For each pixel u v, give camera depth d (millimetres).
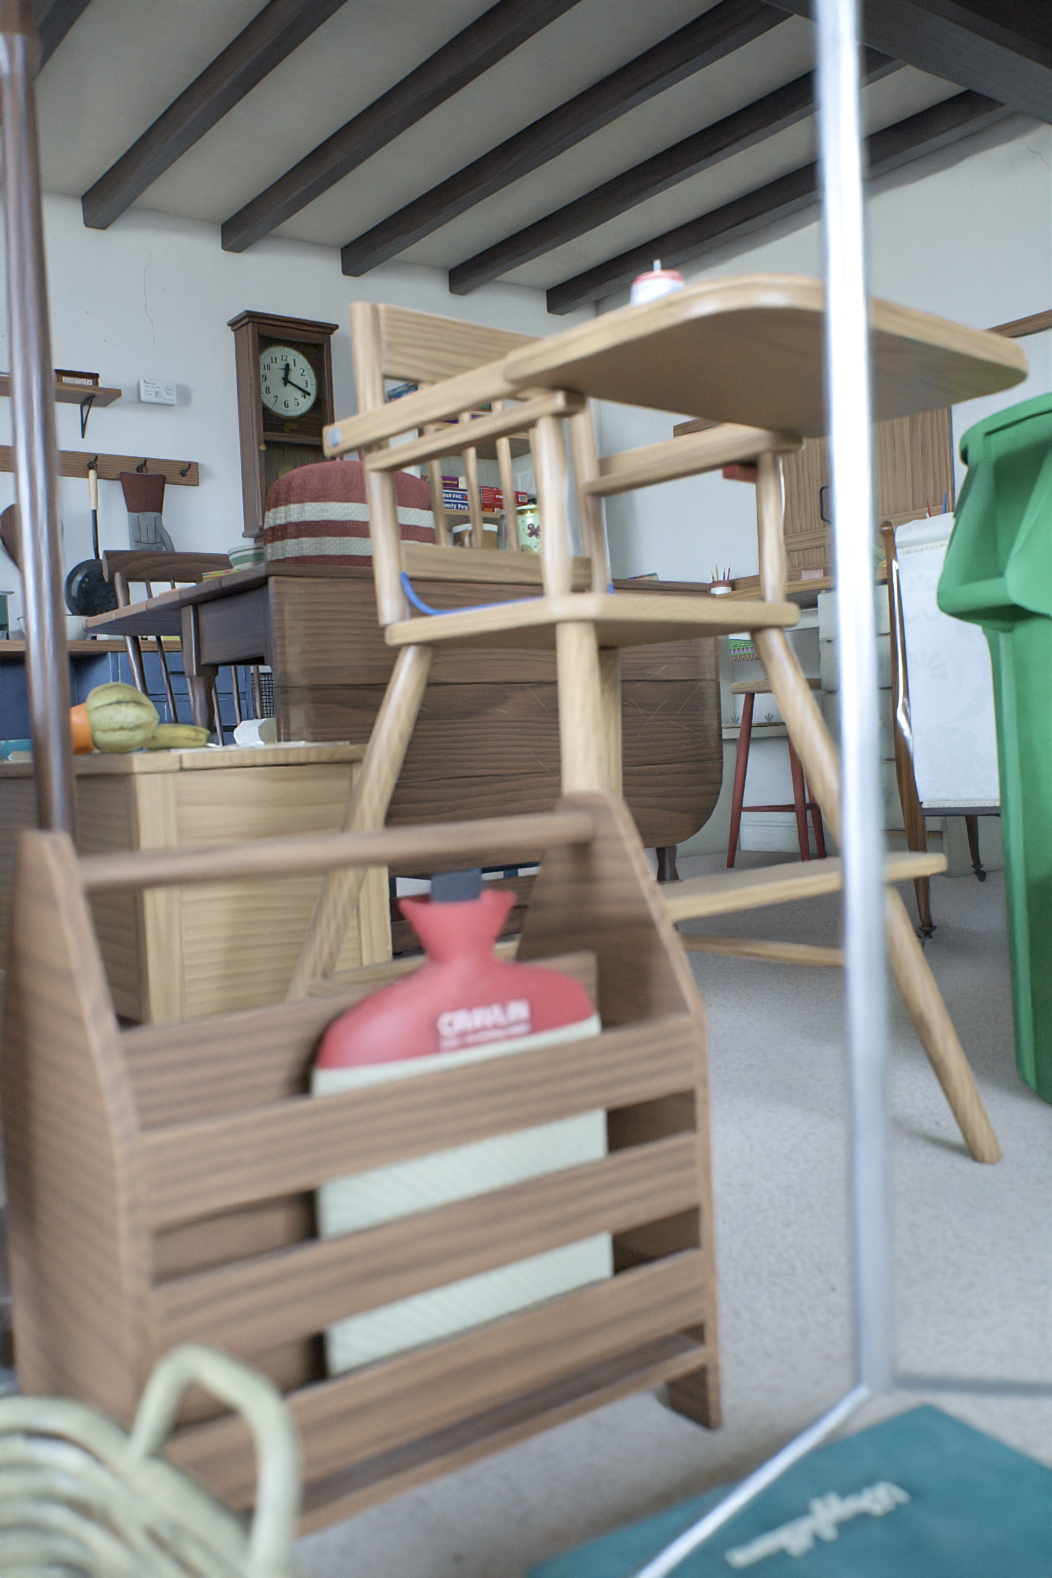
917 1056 1793
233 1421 654
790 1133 1480
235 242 4455
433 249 4849
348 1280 692
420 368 1412
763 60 3569
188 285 4451
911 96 3811
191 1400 740
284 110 3726
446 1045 764
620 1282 804
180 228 4433
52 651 1174
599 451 5522
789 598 4344
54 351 4186
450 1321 762
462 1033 771
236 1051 756
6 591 3897
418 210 4381
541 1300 800
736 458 1384
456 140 3971
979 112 3755
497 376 1158
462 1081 735
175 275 4424
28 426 1162
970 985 2255
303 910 1680
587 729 1142
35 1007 707
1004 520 1484
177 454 4432
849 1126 594
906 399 1241
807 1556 615
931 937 2599
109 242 4289
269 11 3170
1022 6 3132
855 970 585
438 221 4355
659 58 3451
